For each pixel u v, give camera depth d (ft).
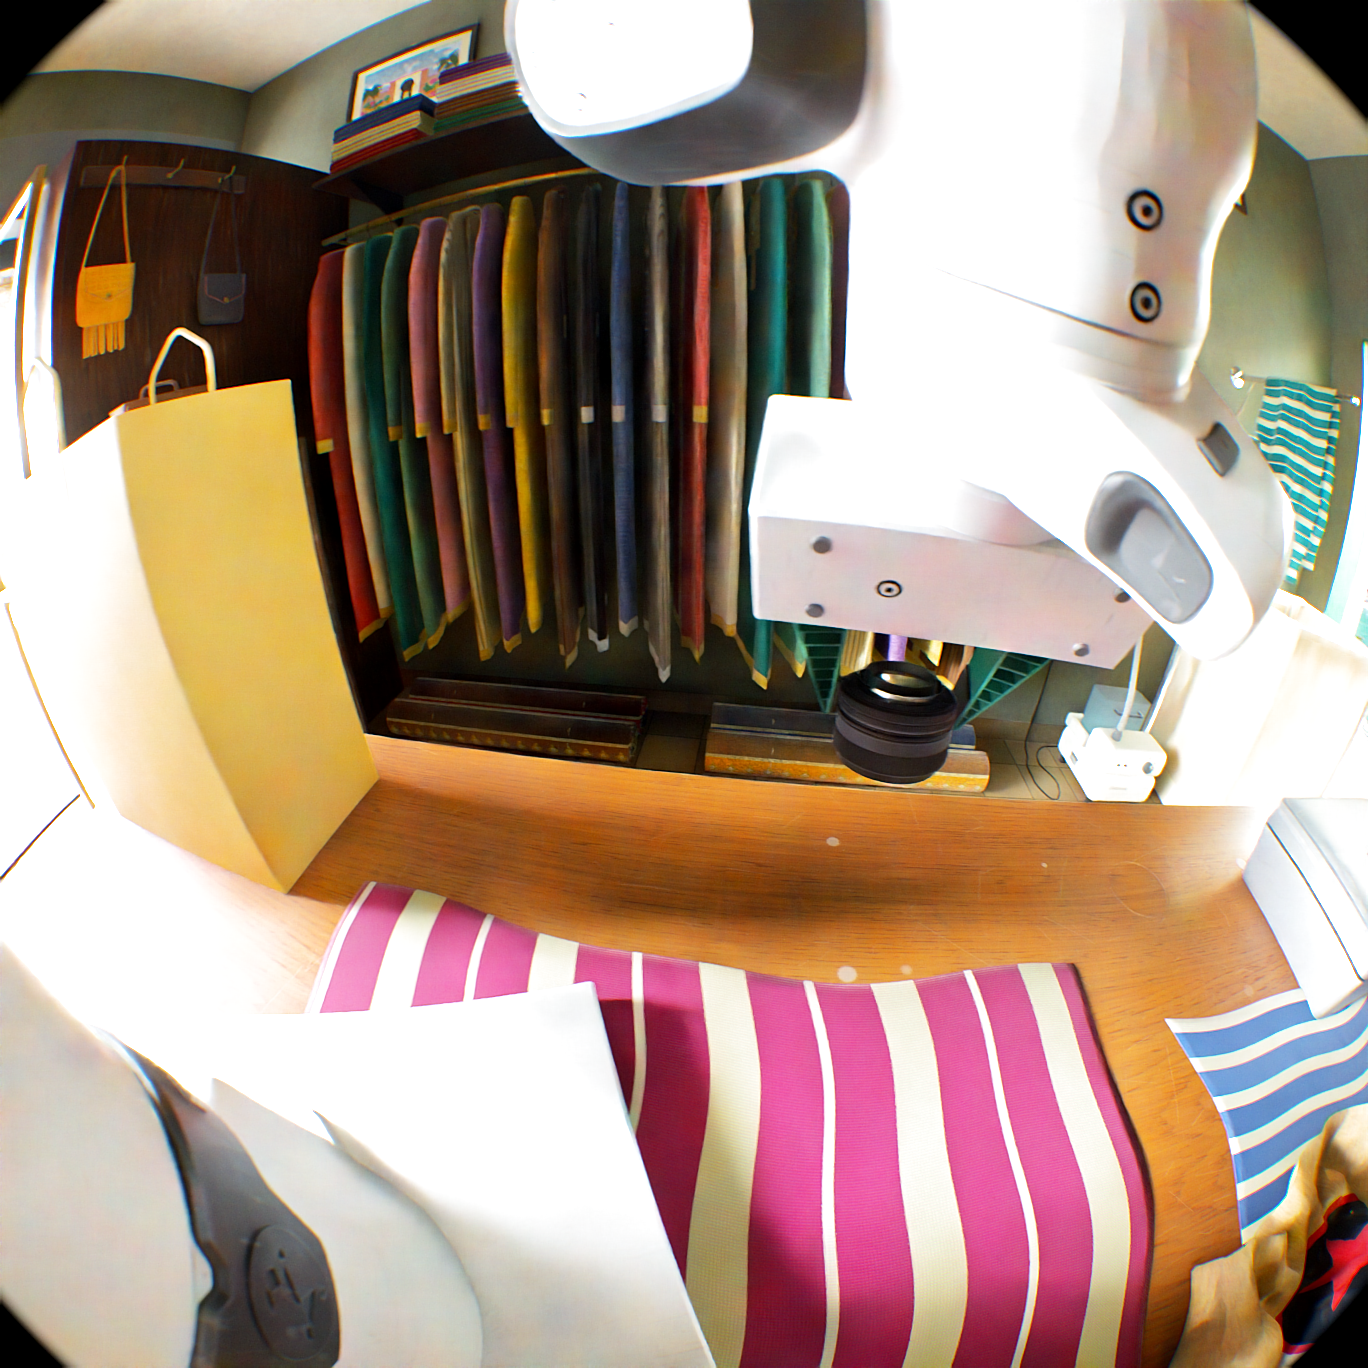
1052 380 0.242
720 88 0.183
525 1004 0.769
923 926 0.948
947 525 0.436
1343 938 0.471
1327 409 2.067
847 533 0.472
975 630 0.541
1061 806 1.213
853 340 0.371
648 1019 0.806
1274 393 2.797
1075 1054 0.658
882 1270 0.428
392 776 1.324
